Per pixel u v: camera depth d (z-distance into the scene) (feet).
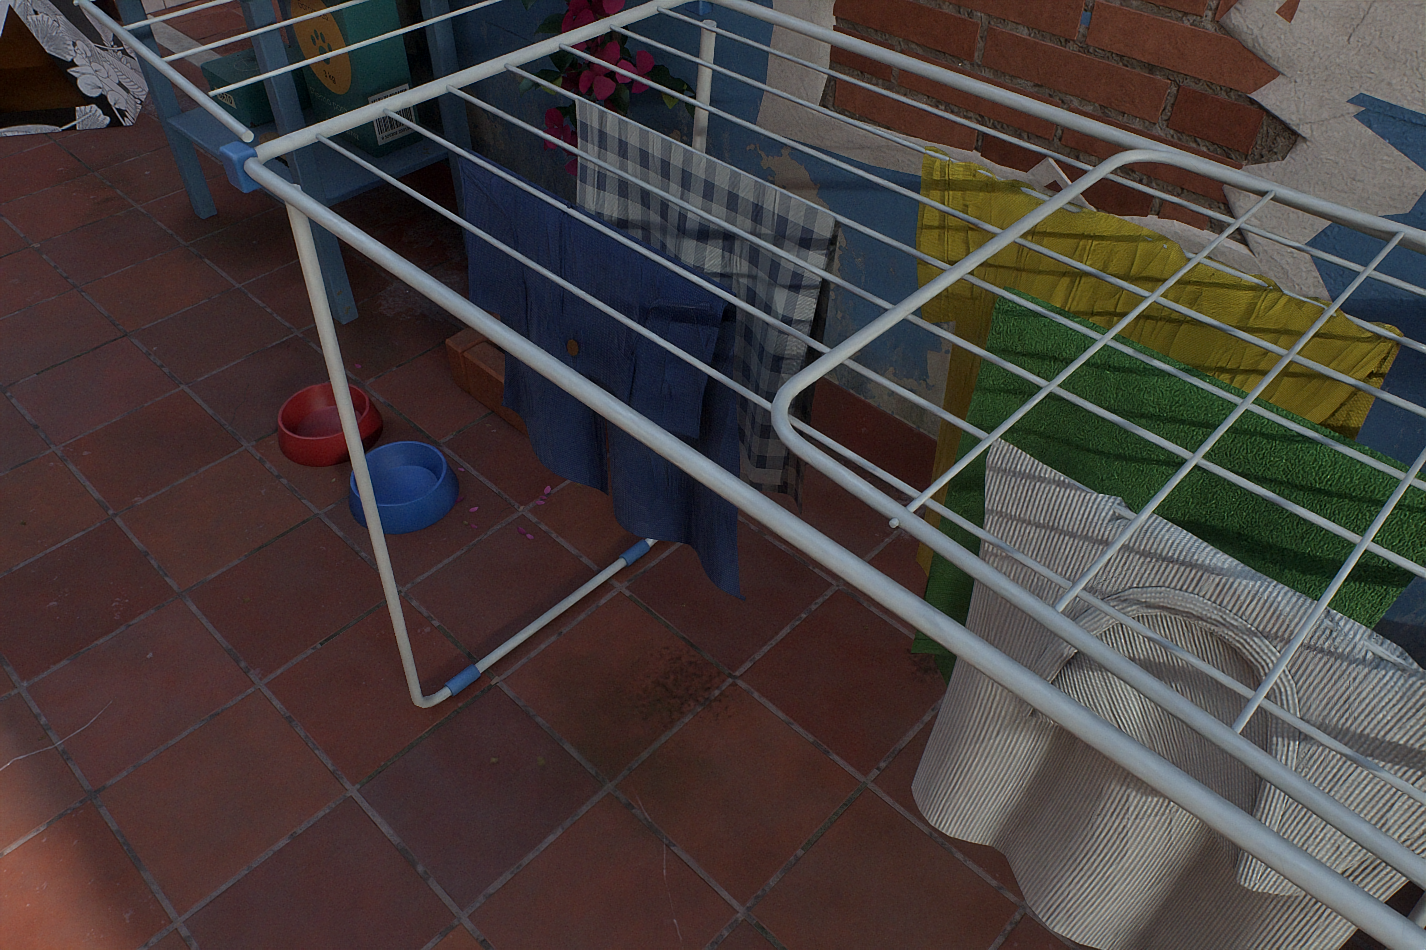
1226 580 1.763
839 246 5.469
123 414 6.594
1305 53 3.493
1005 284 2.838
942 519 2.767
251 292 7.566
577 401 3.166
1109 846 2.355
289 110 6.235
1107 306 2.661
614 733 4.925
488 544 5.792
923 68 3.234
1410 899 4.354
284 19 8.081
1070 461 2.407
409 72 7.105
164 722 4.969
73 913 4.311
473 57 6.959
